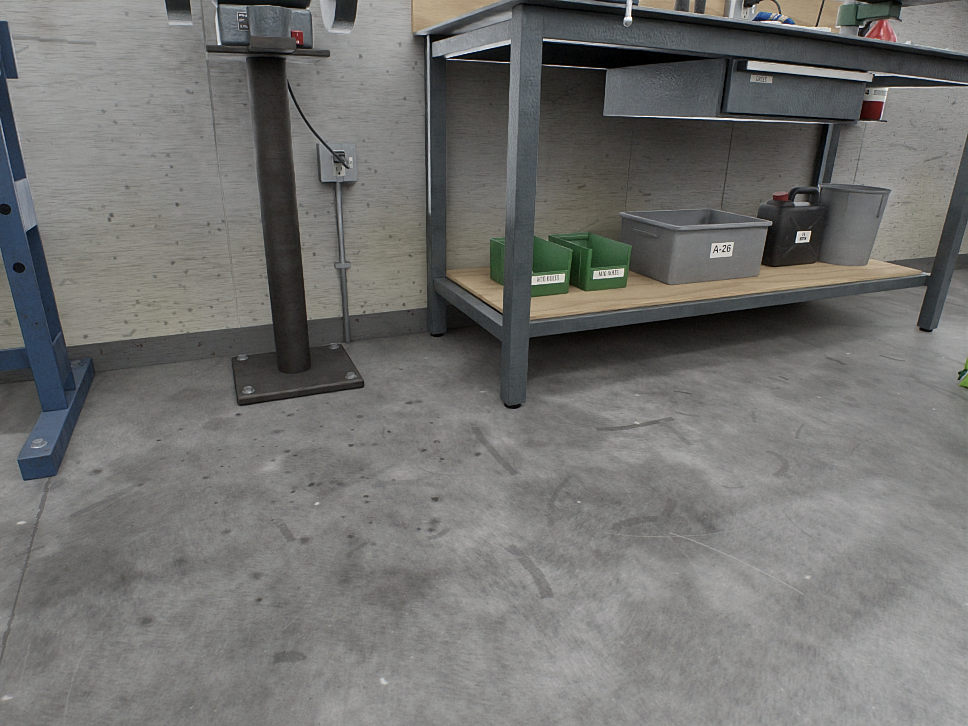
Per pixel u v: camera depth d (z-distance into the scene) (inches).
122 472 47.89
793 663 31.95
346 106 67.39
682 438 55.09
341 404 60.22
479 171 76.23
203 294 68.19
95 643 32.15
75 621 33.51
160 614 34.29
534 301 65.33
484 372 68.47
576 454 52.15
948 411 61.15
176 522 42.21
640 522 43.43
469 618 34.76
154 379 64.85
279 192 57.83
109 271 63.55
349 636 33.31
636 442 54.27
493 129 75.06
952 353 77.32
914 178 110.01
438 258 75.21
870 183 105.60
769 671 31.48
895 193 109.24
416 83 69.52
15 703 28.47
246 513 43.43
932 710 29.12
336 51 65.03
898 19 90.75
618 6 47.44
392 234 74.58
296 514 43.50
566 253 67.78
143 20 57.20
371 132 69.44
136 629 33.19
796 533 42.40
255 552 39.56
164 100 60.25
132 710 28.51
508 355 57.86
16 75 47.83
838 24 80.08
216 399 60.65
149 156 61.42
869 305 97.57
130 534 40.82
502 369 59.57
